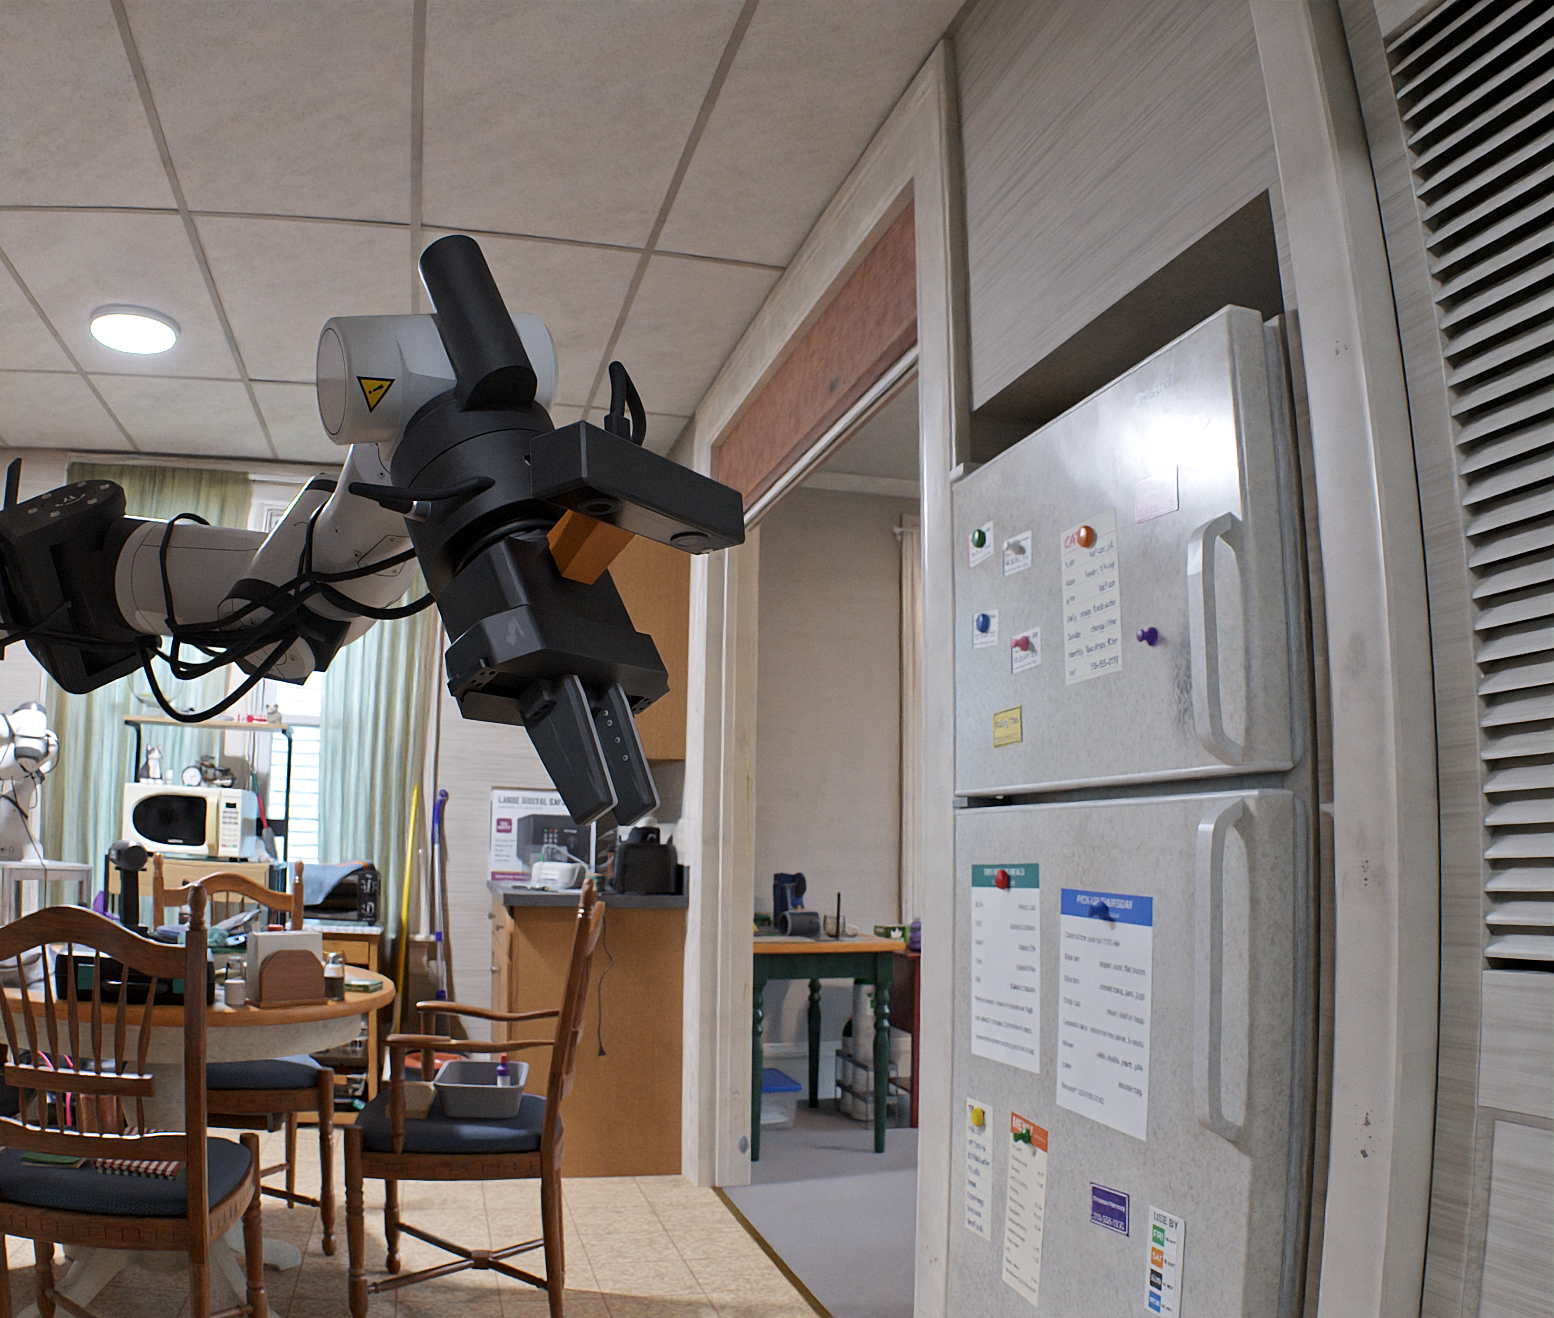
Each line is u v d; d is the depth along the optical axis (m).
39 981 2.075
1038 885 1.589
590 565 0.550
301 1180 3.381
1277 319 1.258
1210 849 1.164
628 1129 3.746
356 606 0.709
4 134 2.272
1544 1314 0.811
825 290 2.827
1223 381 1.243
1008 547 1.701
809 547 5.383
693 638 4.025
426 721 4.786
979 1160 1.688
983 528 1.823
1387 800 1.026
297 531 0.782
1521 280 0.930
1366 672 1.060
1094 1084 1.407
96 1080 1.658
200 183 2.598
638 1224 3.228
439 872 4.704
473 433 0.554
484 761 4.856
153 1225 1.691
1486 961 0.942
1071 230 1.686
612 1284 2.736
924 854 2.056
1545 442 0.906
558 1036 2.413
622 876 3.874
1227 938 1.184
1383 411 1.068
